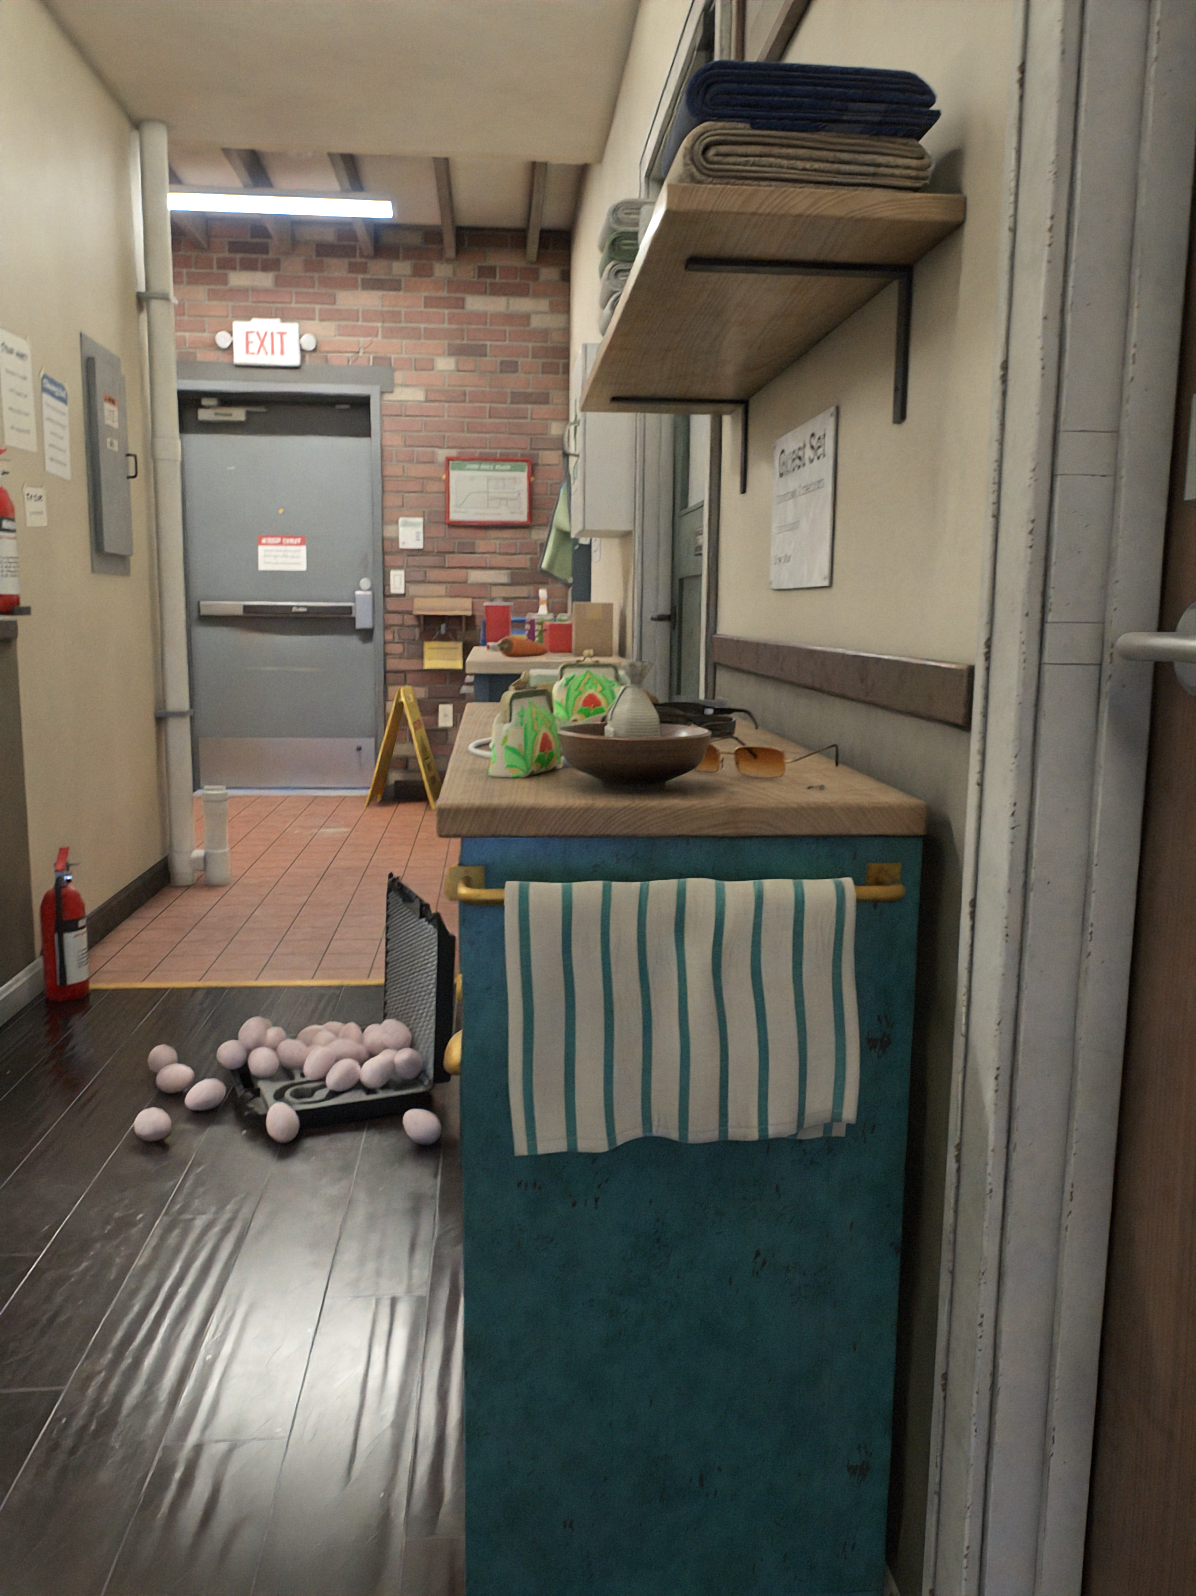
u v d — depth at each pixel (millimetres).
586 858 1032
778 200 984
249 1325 1738
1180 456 822
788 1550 1150
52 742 3338
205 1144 2320
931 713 1041
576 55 3549
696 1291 1101
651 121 2834
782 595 1639
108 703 3822
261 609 6484
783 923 987
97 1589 1270
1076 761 868
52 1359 1655
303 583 6556
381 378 6183
